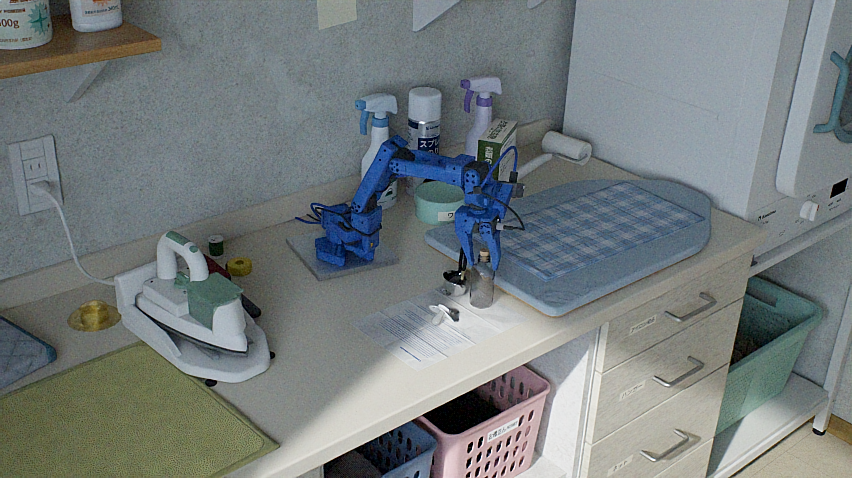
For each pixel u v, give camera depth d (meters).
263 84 1.765
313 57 1.814
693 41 1.976
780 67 1.868
